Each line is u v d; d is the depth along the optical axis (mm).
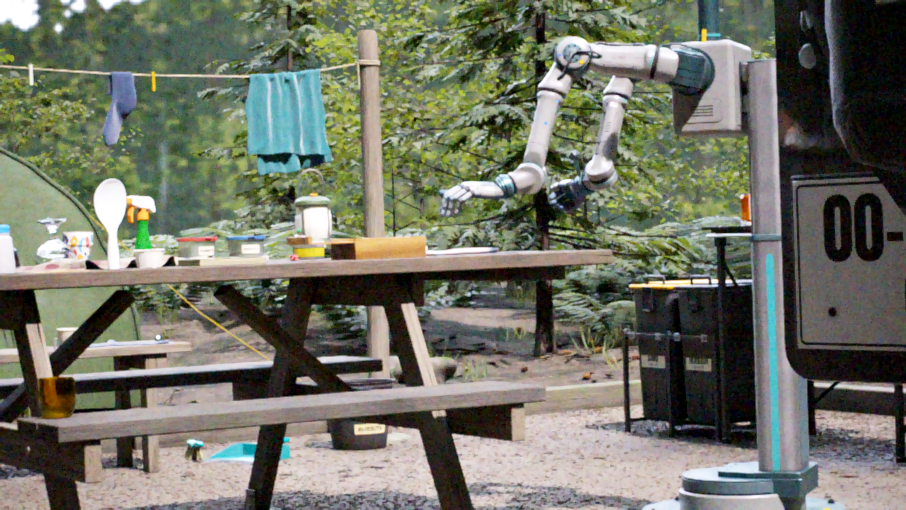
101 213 4751
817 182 1808
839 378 1813
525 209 11821
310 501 6256
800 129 1837
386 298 5213
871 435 7631
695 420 7735
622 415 8779
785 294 1856
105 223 4754
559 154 11428
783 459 5300
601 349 11938
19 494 6676
